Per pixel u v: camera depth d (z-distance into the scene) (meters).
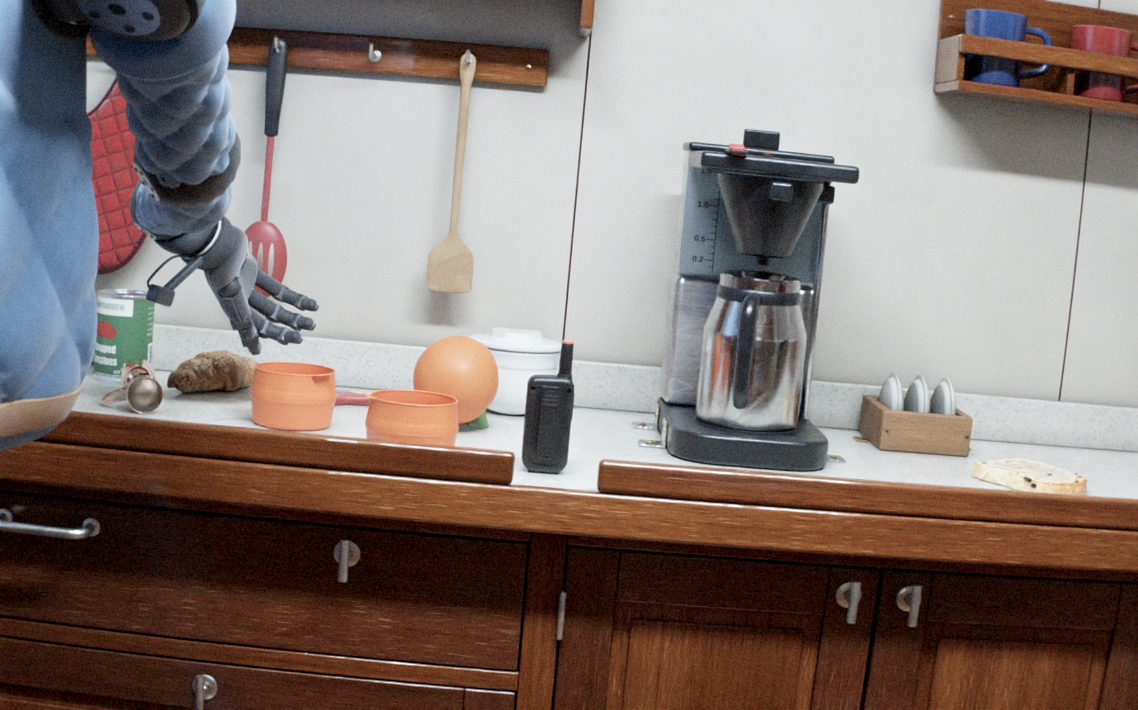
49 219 0.991
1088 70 1.803
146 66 1.005
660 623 1.517
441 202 1.930
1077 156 1.938
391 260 1.938
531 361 1.813
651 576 1.507
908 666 1.526
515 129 1.919
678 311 1.802
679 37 1.908
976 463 1.702
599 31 1.905
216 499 1.445
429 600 1.505
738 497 1.456
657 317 1.955
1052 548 1.469
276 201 1.925
